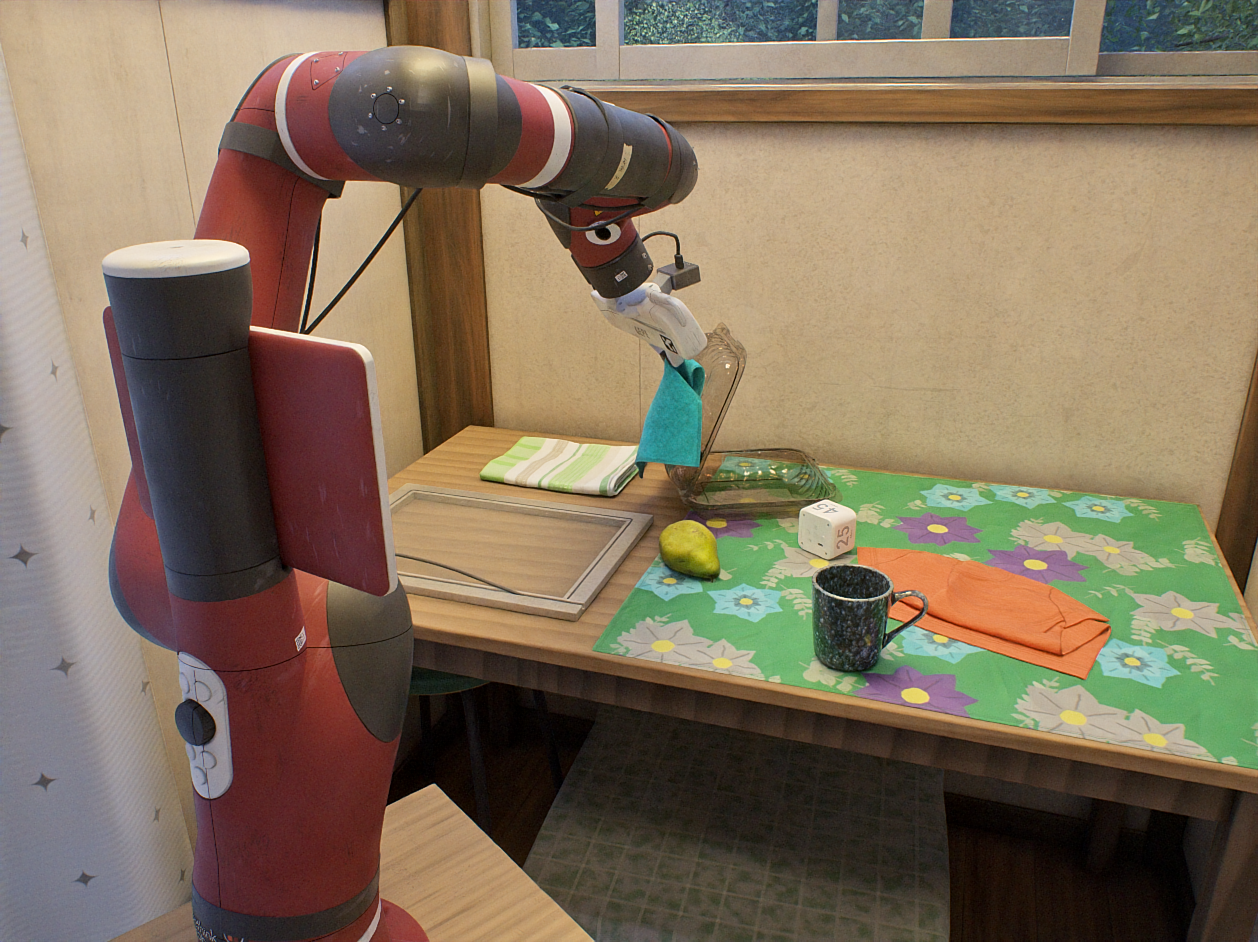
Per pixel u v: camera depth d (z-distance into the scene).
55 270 1.053
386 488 0.604
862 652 1.038
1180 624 1.141
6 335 0.906
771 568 1.284
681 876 1.441
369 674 0.709
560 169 0.886
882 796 1.595
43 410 0.970
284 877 0.698
